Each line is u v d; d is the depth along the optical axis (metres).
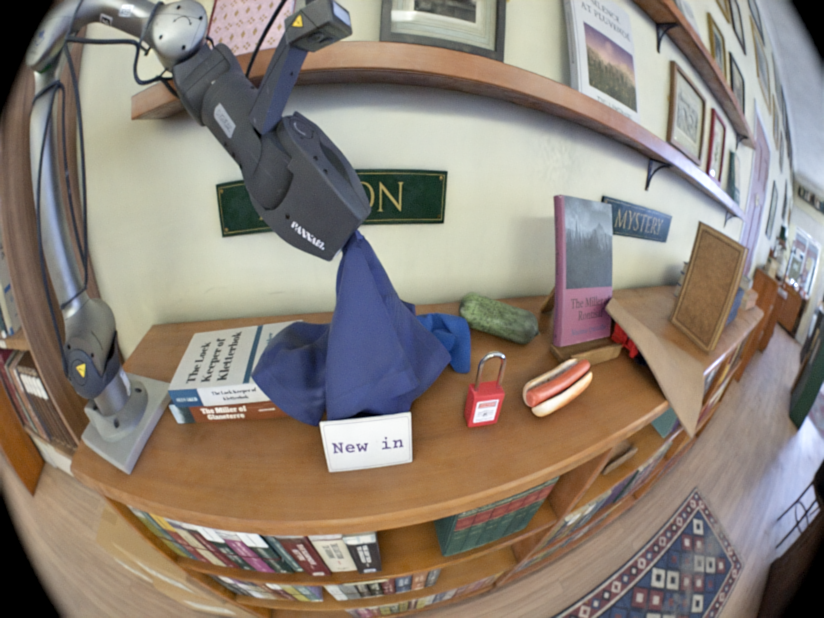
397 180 0.449
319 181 0.219
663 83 0.458
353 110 0.390
